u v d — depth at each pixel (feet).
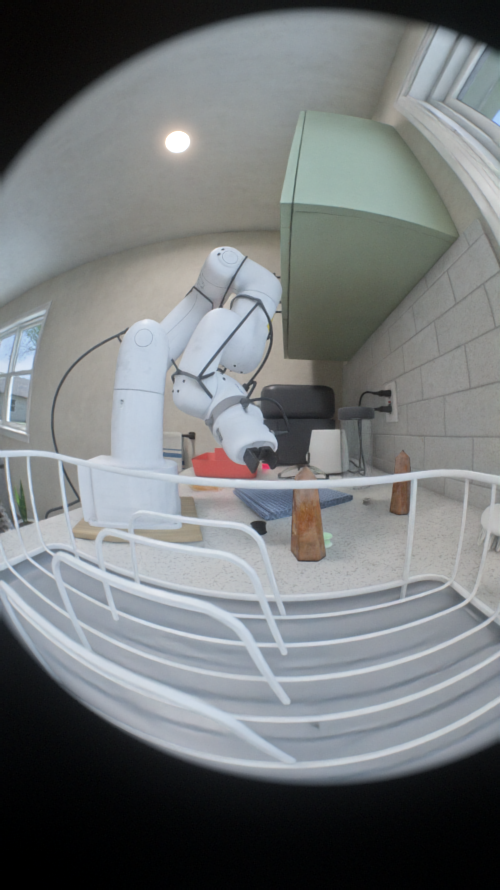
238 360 1.130
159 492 0.750
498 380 0.889
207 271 1.083
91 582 0.267
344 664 0.227
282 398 2.790
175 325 1.261
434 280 1.353
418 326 1.626
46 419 3.089
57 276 3.507
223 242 4.345
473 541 0.637
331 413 2.941
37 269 2.723
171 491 0.821
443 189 1.049
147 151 1.677
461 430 1.161
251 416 0.991
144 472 0.376
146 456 0.780
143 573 0.416
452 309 1.207
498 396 0.890
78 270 3.675
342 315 2.197
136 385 0.776
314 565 0.627
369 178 1.013
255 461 0.831
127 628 0.195
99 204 2.254
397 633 0.296
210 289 1.197
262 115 1.674
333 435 2.262
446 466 1.273
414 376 1.717
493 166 0.578
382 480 0.439
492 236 0.796
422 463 1.556
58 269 3.315
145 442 0.785
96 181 1.676
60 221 1.953
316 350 3.247
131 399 0.758
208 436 3.781
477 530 0.713
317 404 2.861
